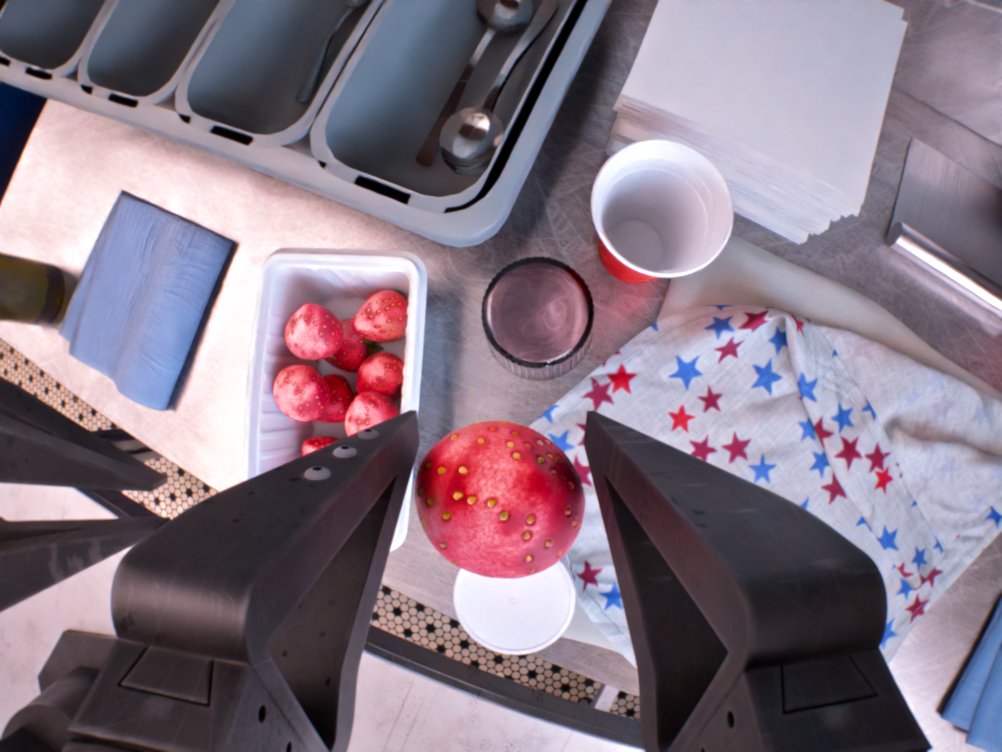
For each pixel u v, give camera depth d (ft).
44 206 1.471
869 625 0.168
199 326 1.388
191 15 1.330
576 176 1.296
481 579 1.020
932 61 1.057
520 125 0.997
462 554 0.364
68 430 0.349
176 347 1.340
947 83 1.089
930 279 1.192
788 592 0.174
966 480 1.132
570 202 1.295
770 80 0.947
